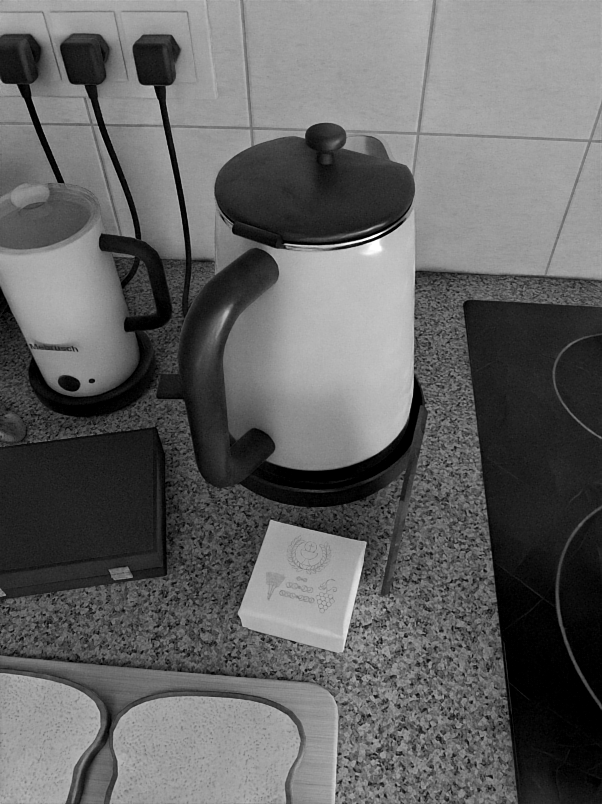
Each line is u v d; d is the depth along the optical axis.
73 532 0.412
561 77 0.496
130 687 0.369
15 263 0.413
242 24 0.490
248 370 0.402
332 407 0.405
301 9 0.478
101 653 0.394
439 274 0.651
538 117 0.522
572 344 0.571
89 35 0.494
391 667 0.386
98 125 0.537
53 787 0.322
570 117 0.519
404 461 0.472
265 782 0.323
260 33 0.494
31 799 0.319
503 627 0.397
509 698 0.369
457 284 0.639
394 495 0.470
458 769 0.348
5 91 0.541
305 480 0.457
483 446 0.494
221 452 0.366
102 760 0.342
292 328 0.363
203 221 0.633
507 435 0.502
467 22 0.473
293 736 0.338
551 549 0.433
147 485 0.437
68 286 0.435
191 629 0.404
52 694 0.354
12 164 0.603
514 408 0.521
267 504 0.467
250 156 0.372
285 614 0.376
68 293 0.438
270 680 0.371
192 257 0.676
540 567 0.424
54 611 0.413
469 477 0.480
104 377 0.506
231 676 0.373
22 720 0.344
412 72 0.505
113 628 0.405
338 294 0.347
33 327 0.459
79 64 0.490
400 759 0.352
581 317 0.596
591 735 0.354
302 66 0.510
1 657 0.381
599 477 0.473
